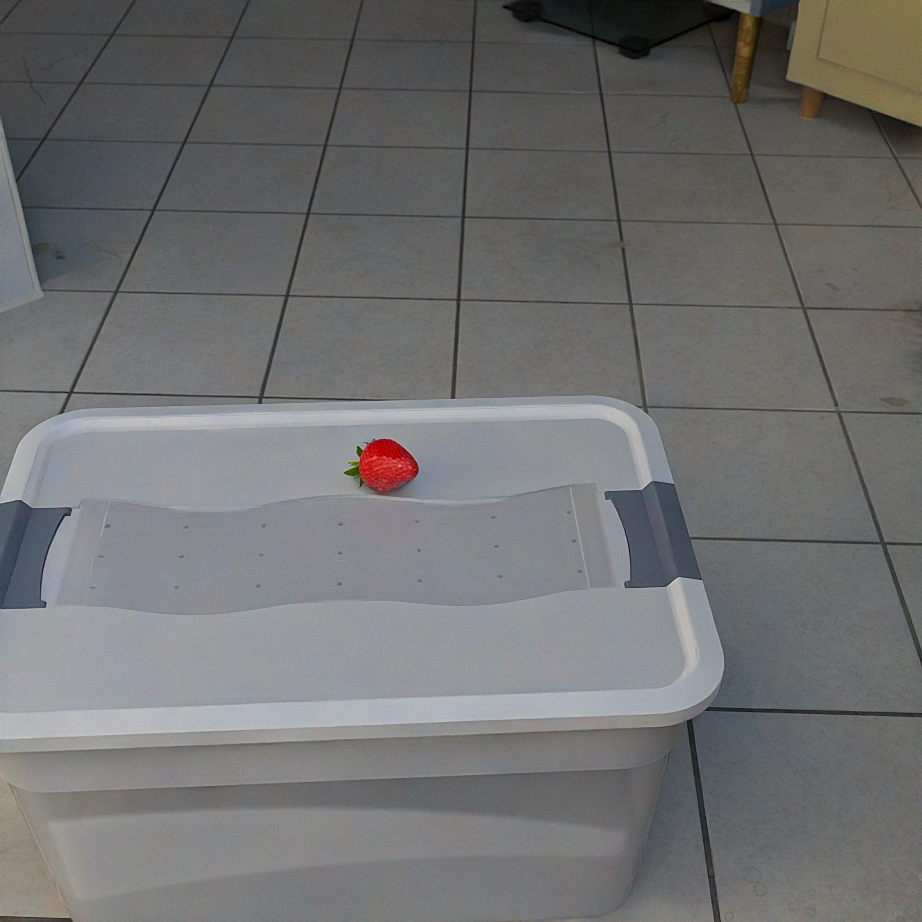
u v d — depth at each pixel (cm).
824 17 177.3
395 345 142.8
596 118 190.5
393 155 180.1
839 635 108.9
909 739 100.3
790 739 100.2
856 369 140.0
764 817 94.5
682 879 90.4
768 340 144.3
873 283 154.2
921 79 170.7
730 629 109.3
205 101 194.0
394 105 193.5
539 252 159.3
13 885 89.5
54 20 219.7
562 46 212.7
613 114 191.7
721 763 98.3
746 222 166.0
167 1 227.6
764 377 138.6
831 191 172.9
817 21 178.6
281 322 146.4
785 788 96.6
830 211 168.4
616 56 209.5
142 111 190.9
